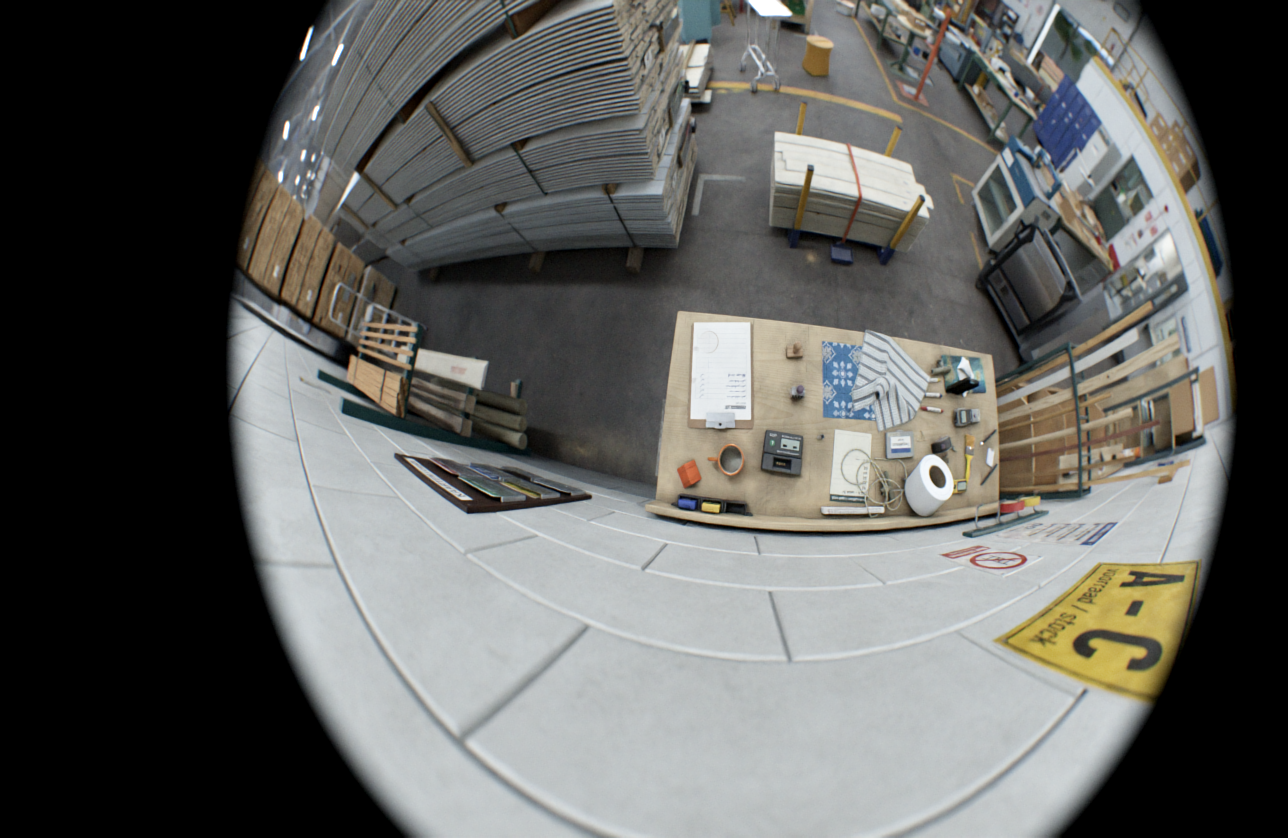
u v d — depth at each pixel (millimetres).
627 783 74
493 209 1620
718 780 89
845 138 2550
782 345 1045
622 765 86
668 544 603
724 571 480
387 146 687
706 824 57
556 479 1078
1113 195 1984
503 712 82
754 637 269
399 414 610
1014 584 256
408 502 254
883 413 976
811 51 2638
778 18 1871
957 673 143
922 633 231
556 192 1603
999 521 615
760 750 114
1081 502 514
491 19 476
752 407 991
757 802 73
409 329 709
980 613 226
